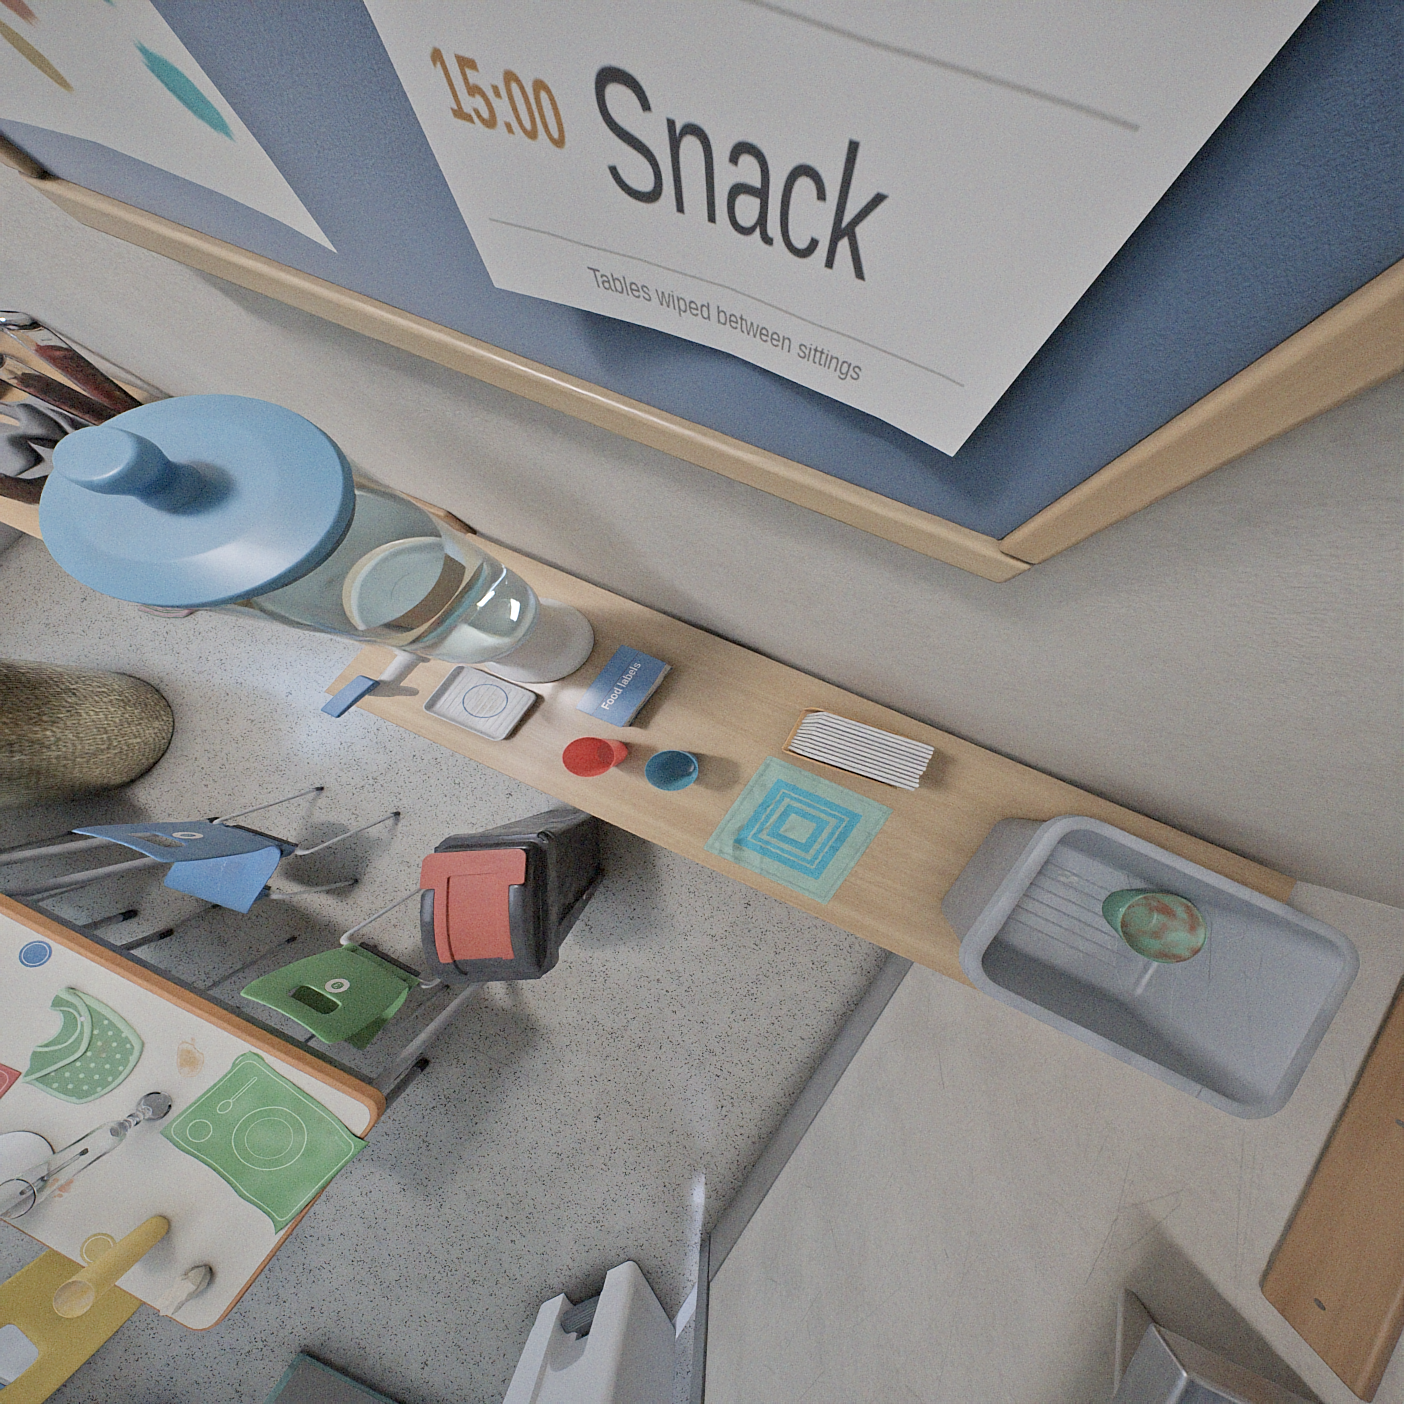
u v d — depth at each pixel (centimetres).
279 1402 100.8
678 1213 113.7
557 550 53.6
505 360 17.6
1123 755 38.1
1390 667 15.3
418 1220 113.6
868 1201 82.9
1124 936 51.9
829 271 9.6
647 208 10.0
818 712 53.8
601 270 11.8
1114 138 6.3
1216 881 42.6
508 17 7.8
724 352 13.2
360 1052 119.8
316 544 21.4
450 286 15.4
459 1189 114.7
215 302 26.4
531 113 9.0
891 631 32.5
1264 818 38.7
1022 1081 73.3
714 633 63.5
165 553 20.5
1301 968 43.3
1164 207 6.9
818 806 56.3
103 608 140.0
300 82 10.7
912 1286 67.9
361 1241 112.9
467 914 78.5
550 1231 113.2
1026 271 8.1
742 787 56.7
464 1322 110.2
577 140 9.2
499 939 77.8
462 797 130.5
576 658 57.3
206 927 124.9
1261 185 6.3
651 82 7.9
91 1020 75.6
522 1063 119.3
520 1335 109.7
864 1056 107.6
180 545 20.6
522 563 61.7
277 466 21.3
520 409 23.5
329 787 131.0
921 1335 63.1
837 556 24.6
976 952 41.6
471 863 79.9
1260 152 6.1
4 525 140.0
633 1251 112.4
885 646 36.5
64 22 11.5
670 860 127.5
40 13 11.6
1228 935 49.2
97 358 57.6
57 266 31.5
